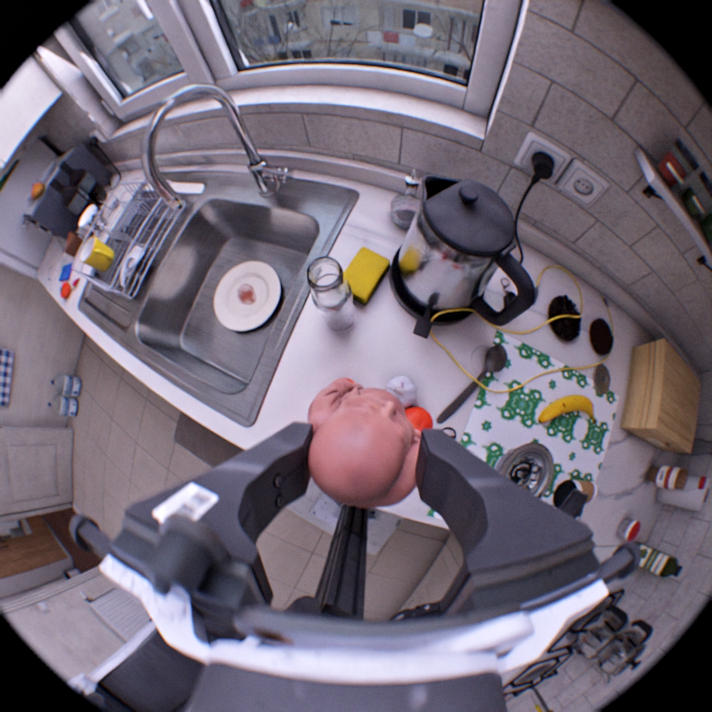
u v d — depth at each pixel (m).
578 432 0.418
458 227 0.273
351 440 0.095
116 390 1.465
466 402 0.451
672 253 0.214
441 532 1.204
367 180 0.524
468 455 0.095
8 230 0.353
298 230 0.602
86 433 1.436
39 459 0.978
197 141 0.519
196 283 0.685
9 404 0.750
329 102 0.352
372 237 0.512
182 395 0.488
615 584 0.246
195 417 0.479
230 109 0.297
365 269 0.465
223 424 0.473
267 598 0.050
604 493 0.382
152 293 0.544
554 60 0.104
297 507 0.840
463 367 0.461
